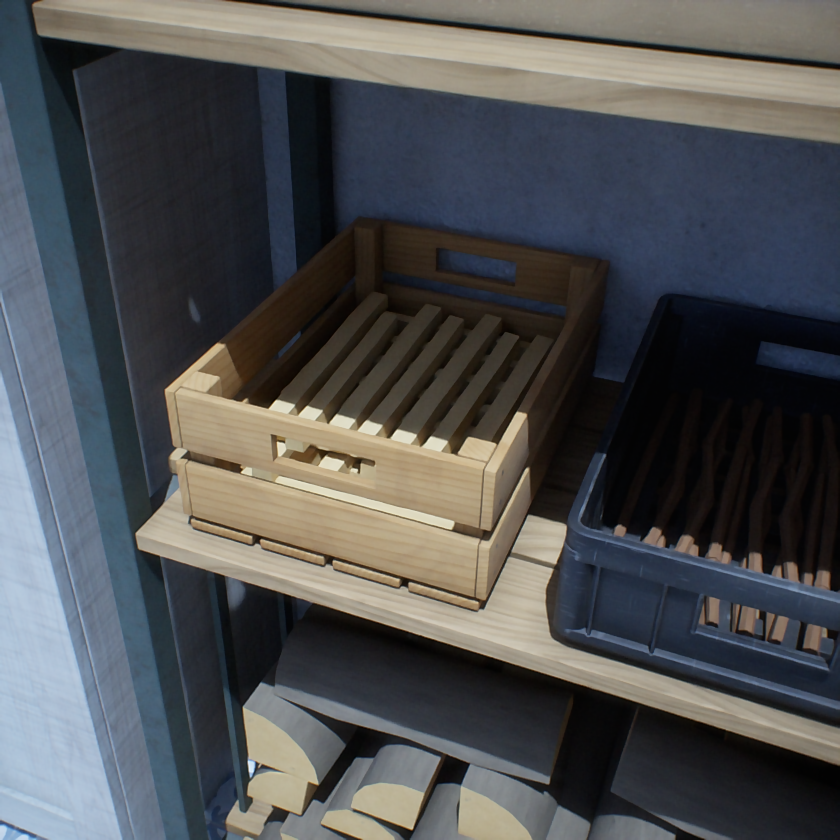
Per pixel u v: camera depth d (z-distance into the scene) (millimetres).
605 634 761
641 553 699
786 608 678
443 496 753
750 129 510
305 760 1087
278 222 1180
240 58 596
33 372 851
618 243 1037
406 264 1094
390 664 1065
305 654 1082
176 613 1187
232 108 1052
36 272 827
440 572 798
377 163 1090
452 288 1140
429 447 850
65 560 960
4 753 1203
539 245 1071
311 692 1073
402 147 1069
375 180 1102
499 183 1050
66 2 634
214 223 1070
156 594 947
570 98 536
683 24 550
